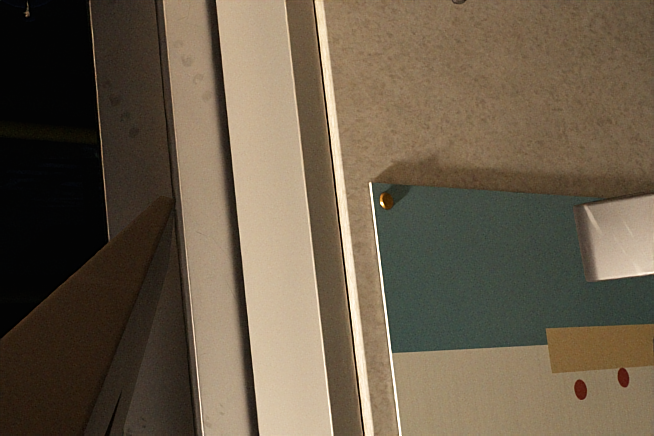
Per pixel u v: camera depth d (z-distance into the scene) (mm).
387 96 707
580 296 778
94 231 4119
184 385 759
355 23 703
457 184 730
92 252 4107
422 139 718
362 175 682
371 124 694
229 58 715
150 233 114
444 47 748
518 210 757
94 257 110
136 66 786
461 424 687
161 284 124
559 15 830
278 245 674
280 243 673
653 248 384
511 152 768
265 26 690
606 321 789
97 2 777
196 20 722
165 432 743
